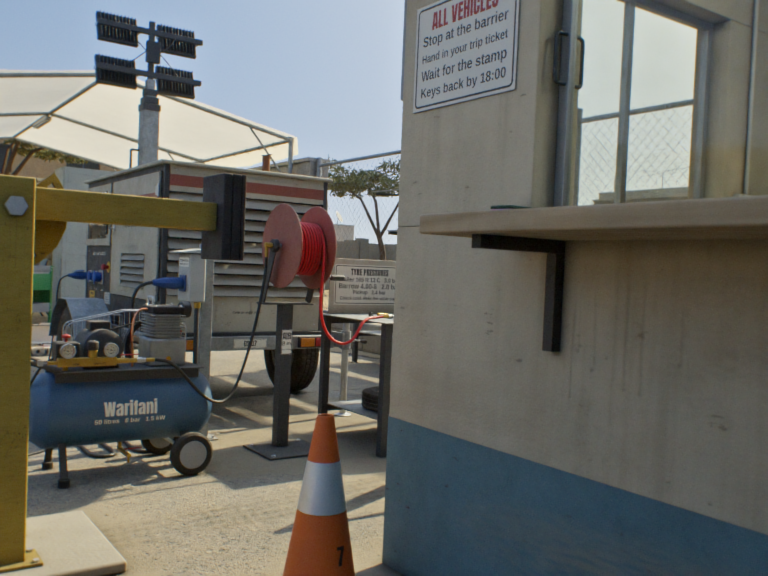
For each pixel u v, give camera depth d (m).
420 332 2.193
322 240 3.573
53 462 3.297
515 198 1.889
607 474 1.647
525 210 1.445
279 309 3.713
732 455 1.416
